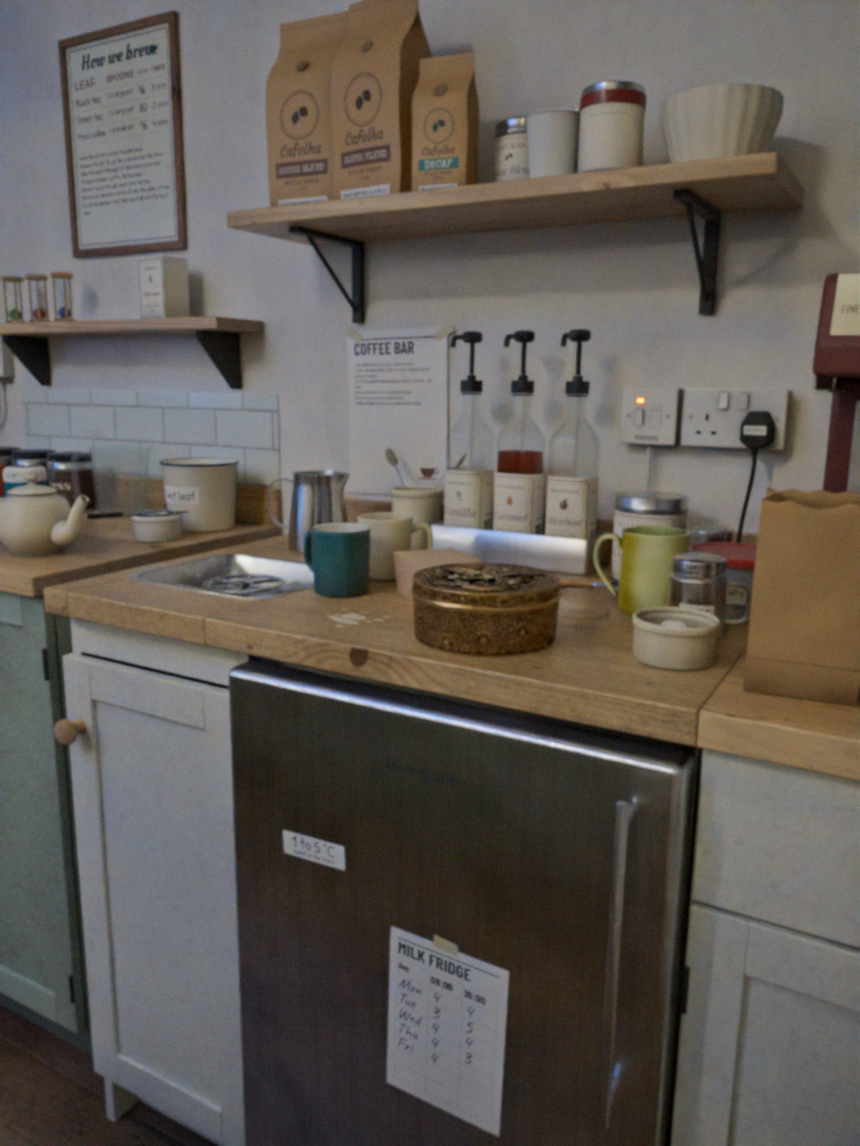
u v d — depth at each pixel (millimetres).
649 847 836
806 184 1225
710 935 851
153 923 1284
